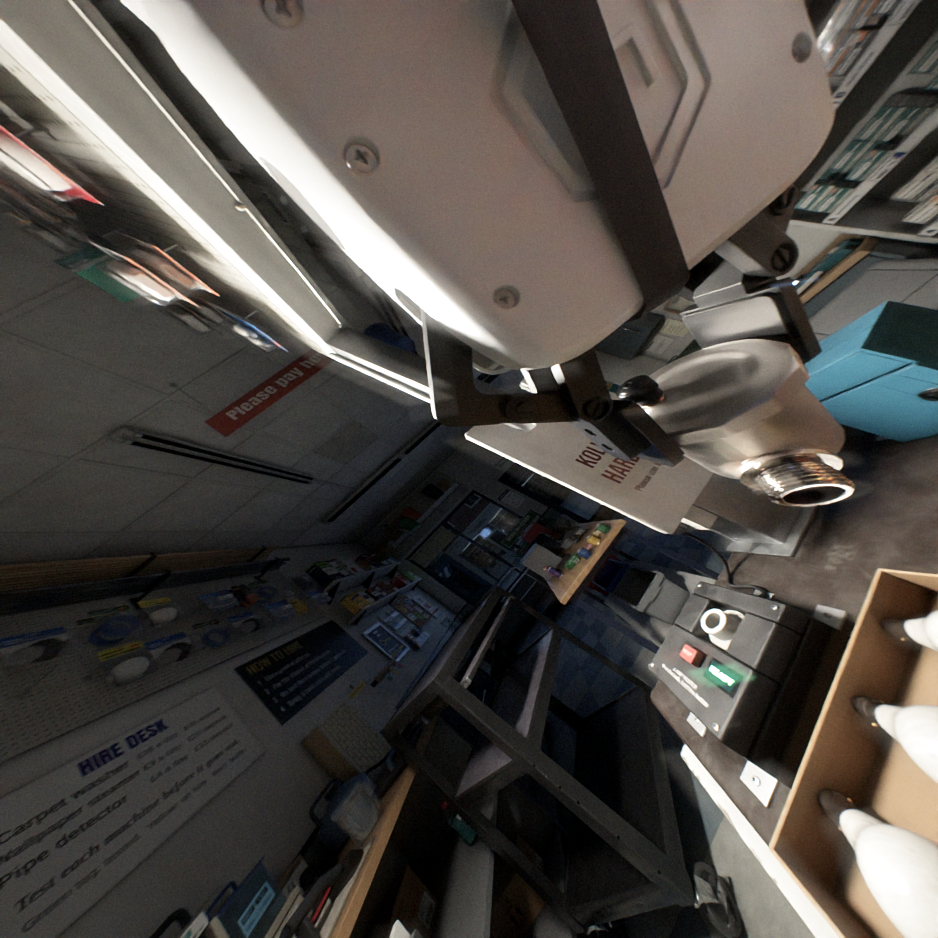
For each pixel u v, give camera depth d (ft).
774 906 2.346
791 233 4.511
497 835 3.361
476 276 0.177
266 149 0.165
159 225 1.932
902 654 0.783
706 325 0.353
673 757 3.855
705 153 0.178
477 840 3.816
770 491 0.320
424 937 3.267
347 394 8.406
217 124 1.697
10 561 5.027
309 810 3.951
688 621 1.281
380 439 11.288
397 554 15.879
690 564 4.637
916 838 0.507
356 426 9.671
